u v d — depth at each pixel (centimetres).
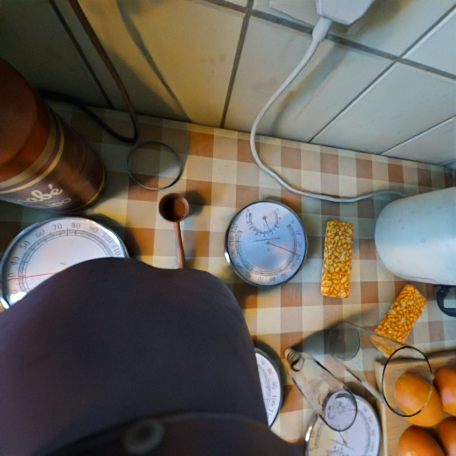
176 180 26.2
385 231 30.2
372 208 33.5
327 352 29.0
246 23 15.7
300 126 28.2
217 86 21.6
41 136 13.4
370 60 18.3
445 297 34.4
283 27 15.9
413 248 26.6
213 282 6.5
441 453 27.2
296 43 16.9
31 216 22.0
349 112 25.1
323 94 22.4
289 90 21.9
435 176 37.8
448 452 29.0
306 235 28.4
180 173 26.4
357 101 23.2
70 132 17.2
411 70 19.2
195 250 25.9
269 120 27.0
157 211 25.3
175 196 24.3
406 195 33.2
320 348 28.8
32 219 22.0
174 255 25.2
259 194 28.8
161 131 26.4
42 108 13.6
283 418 26.5
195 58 18.5
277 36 16.4
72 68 19.8
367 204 33.3
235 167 28.4
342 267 29.3
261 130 29.3
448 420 30.8
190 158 26.9
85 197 21.2
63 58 18.8
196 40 16.9
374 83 20.9
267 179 29.4
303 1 13.4
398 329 30.6
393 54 17.7
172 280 5.6
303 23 15.5
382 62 18.4
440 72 19.4
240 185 28.3
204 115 26.3
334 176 32.3
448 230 23.2
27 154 12.9
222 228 27.0
